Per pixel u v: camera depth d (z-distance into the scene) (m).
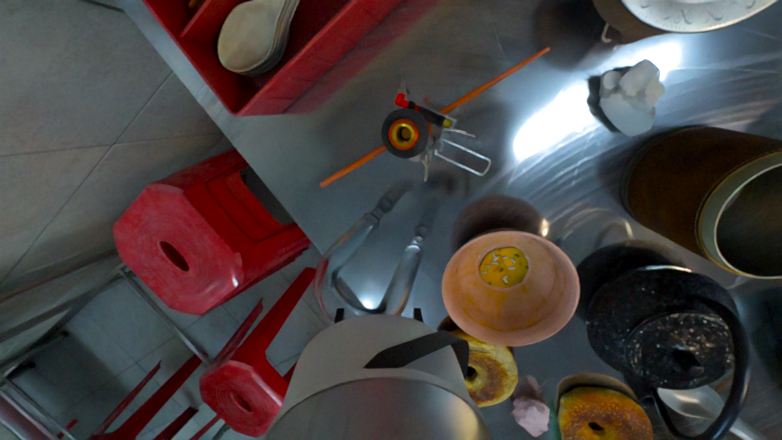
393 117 0.221
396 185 0.317
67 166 0.570
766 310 0.290
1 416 0.663
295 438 0.080
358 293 0.371
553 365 0.353
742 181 0.174
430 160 0.302
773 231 0.220
